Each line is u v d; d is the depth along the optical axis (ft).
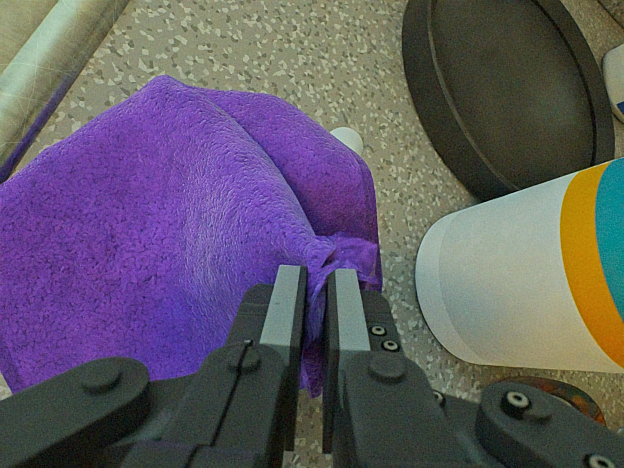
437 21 0.795
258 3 0.662
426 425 0.172
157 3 0.578
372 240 0.543
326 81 0.695
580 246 0.462
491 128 0.799
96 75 0.517
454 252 0.622
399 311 0.664
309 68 0.684
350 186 0.503
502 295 0.545
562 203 0.503
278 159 0.501
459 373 0.696
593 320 0.461
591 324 0.465
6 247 0.415
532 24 0.962
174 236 0.478
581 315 0.469
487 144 0.782
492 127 0.801
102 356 0.446
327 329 0.278
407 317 0.669
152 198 0.479
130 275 0.467
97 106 0.510
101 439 0.170
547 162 0.867
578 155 0.933
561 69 0.982
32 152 0.466
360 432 0.167
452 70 0.779
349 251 0.344
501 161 0.791
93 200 0.460
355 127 0.704
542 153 0.865
